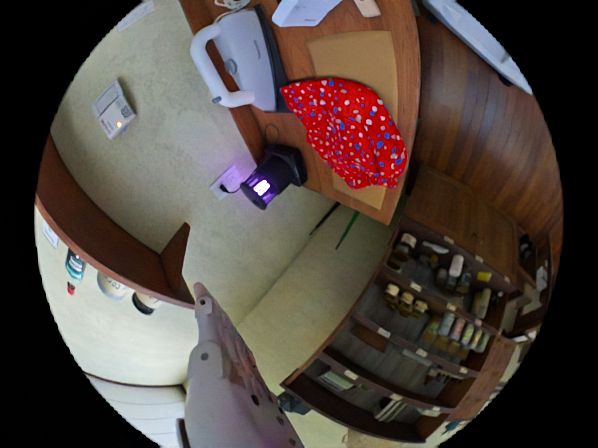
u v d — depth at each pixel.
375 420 0.318
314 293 0.995
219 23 0.125
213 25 0.124
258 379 0.073
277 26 0.166
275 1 0.106
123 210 0.267
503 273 0.347
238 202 0.595
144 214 0.328
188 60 0.221
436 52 0.318
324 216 1.135
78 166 0.101
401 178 0.302
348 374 0.469
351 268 1.027
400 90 0.170
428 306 0.619
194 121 0.342
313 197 0.996
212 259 0.599
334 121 0.298
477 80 0.242
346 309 0.886
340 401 0.494
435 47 0.295
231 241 0.645
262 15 0.141
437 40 0.244
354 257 1.064
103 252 0.152
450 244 0.590
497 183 0.510
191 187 0.426
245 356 0.079
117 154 0.204
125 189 0.257
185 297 0.350
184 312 0.556
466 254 0.527
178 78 0.236
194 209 0.463
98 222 0.172
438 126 0.684
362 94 0.205
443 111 0.583
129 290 0.318
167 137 0.304
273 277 1.042
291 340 0.846
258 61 0.227
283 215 0.845
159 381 0.444
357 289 0.939
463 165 0.703
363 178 0.370
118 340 0.242
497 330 0.226
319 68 0.222
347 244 1.130
